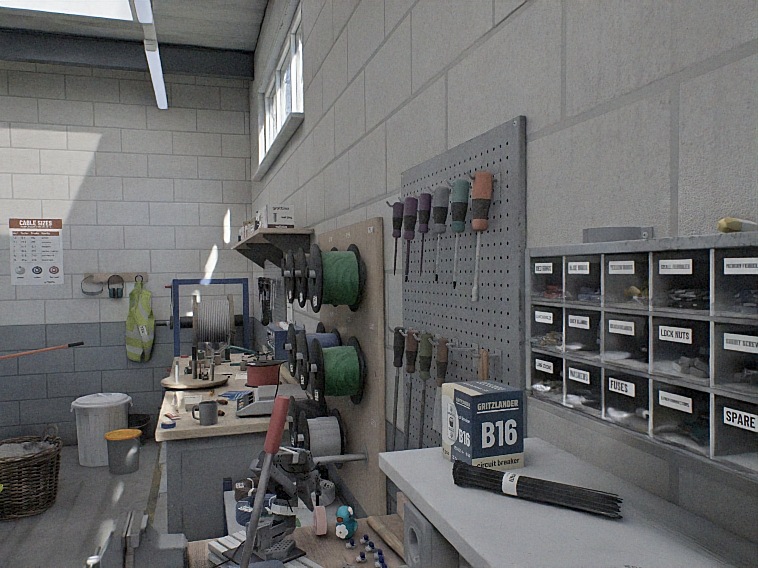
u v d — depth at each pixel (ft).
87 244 18.466
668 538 2.080
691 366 1.714
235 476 8.990
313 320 9.745
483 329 3.856
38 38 16.344
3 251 17.852
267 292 15.438
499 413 2.760
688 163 2.309
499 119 3.708
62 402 18.392
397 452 3.069
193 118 19.220
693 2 2.279
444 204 4.154
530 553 1.976
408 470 2.794
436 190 4.168
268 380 11.747
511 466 2.790
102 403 16.362
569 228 3.039
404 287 5.300
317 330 8.484
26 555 11.375
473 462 2.721
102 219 18.561
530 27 3.355
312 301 6.457
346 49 7.302
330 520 7.372
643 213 2.542
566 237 3.065
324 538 5.091
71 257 18.352
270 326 11.134
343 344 7.376
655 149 2.471
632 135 2.597
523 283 3.422
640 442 2.594
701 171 2.252
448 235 4.356
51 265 18.195
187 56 17.398
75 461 16.929
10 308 17.942
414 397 5.116
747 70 2.065
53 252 18.201
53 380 18.306
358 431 6.809
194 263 19.345
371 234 6.138
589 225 2.886
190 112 19.191
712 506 2.237
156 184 18.964
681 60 2.336
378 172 6.139
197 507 8.850
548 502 2.361
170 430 8.629
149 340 18.609
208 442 8.862
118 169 18.651
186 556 4.529
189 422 9.067
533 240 3.362
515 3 3.494
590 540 2.067
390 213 5.798
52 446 14.132
